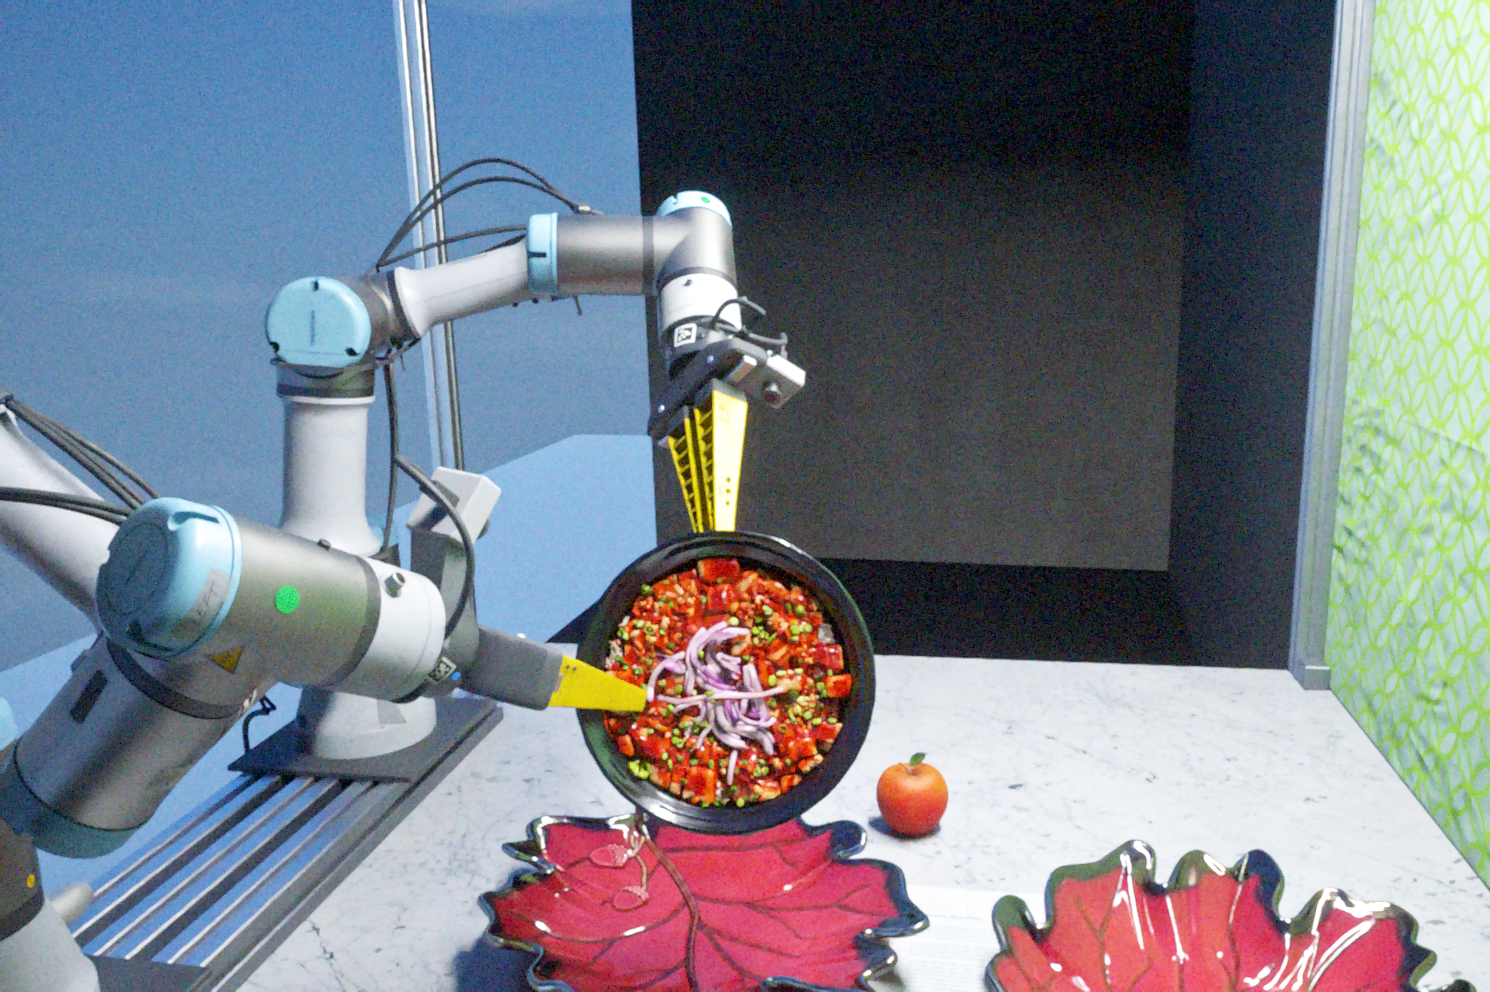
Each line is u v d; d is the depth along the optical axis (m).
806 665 0.719
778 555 0.719
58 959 0.666
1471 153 0.913
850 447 4.938
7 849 0.639
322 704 1.053
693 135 4.822
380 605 0.518
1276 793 1.031
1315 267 2.222
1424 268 1.007
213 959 0.767
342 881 0.926
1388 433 1.091
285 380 0.894
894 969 0.797
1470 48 0.916
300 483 0.910
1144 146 4.404
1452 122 0.950
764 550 0.719
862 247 4.748
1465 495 0.919
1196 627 3.795
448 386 1.408
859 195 4.706
